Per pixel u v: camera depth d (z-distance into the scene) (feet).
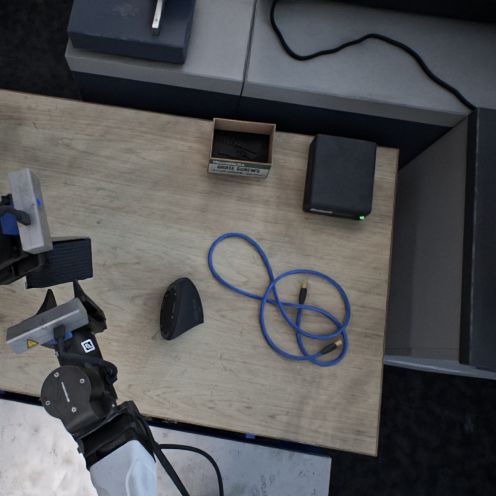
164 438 2.178
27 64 5.641
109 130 2.406
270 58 2.269
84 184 2.343
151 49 2.153
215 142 2.300
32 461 2.159
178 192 2.332
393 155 2.370
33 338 1.325
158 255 2.263
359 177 2.188
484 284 1.927
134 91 2.503
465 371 3.022
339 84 2.237
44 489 2.133
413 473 4.638
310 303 2.210
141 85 2.431
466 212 2.056
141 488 1.204
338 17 2.317
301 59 2.253
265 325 2.189
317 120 2.479
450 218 2.199
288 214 2.305
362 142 2.226
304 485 2.132
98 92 2.579
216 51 2.279
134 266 2.252
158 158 2.372
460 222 2.109
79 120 2.419
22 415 2.203
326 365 2.129
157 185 2.340
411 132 2.438
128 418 1.447
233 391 2.125
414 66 2.257
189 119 2.417
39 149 2.385
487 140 2.065
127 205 2.319
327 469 2.146
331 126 2.516
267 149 2.291
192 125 2.410
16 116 2.425
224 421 2.098
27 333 1.305
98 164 2.366
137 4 2.147
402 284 2.587
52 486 2.136
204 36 2.297
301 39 2.291
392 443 4.699
